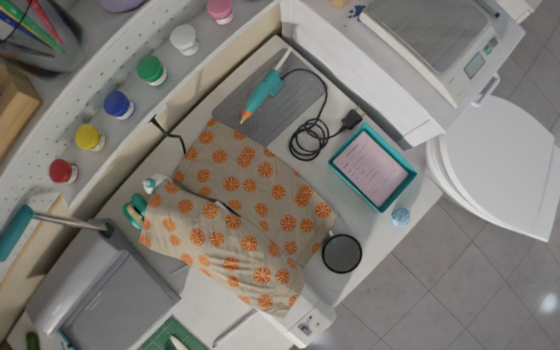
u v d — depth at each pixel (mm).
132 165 789
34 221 530
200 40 483
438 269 1491
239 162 779
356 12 597
